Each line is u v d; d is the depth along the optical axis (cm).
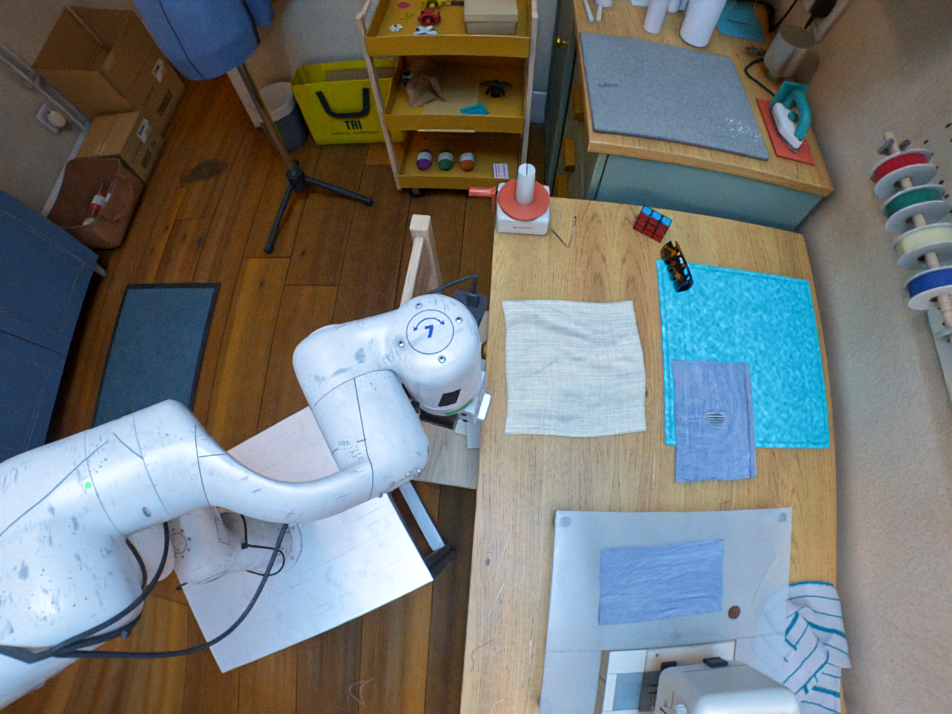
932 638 52.1
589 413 77.1
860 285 70.5
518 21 114.1
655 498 73.2
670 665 53.2
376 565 82.8
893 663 56.5
